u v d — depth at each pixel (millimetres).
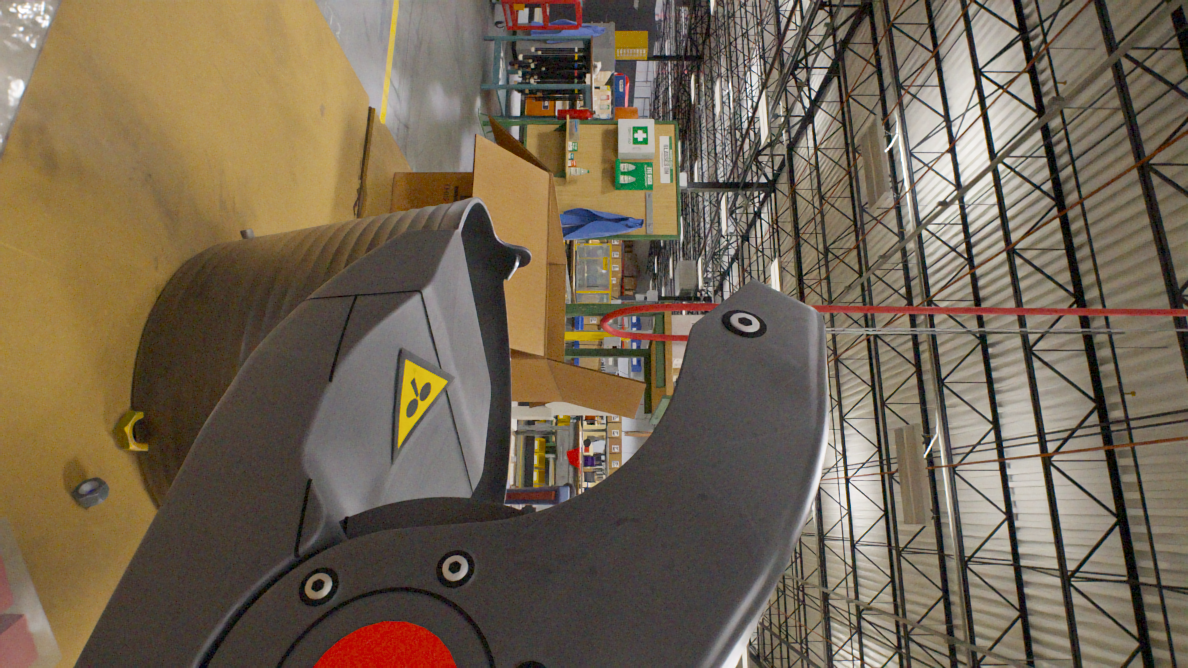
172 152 484
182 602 76
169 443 432
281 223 652
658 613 75
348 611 75
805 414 100
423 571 79
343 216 808
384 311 115
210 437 93
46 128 372
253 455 91
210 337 435
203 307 448
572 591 77
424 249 135
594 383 1002
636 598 76
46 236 373
